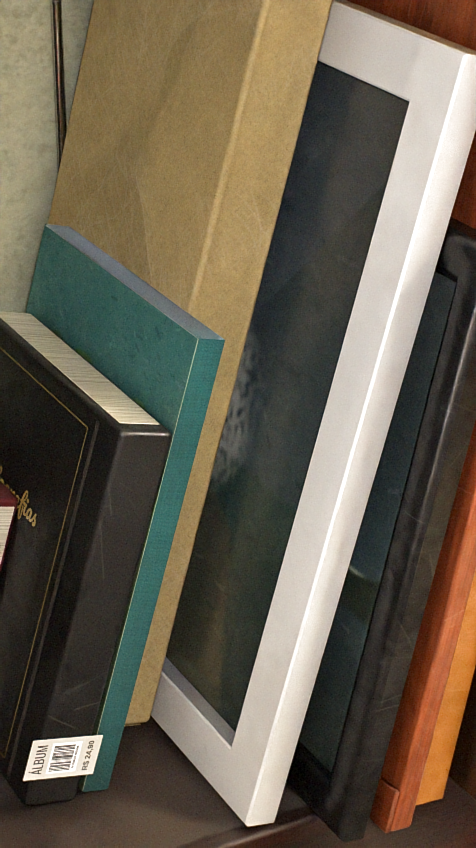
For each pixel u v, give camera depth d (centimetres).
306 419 99.0
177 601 107.1
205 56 96.9
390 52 90.2
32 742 101.0
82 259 105.0
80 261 105.2
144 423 95.7
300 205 99.6
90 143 108.1
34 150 115.7
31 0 111.0
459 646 99.1
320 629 97.3
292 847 103.0
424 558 93.6
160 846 100.3
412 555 93.4
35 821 102.2
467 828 109.6
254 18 92.8
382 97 93.3
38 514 101.2
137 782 105.4
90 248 106.4
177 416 95.6
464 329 88.9
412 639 95.9
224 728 104.4
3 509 102.7
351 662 100.7
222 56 95.4
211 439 103.0
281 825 102.1
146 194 102.3
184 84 98.8
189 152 98.2
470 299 88.4
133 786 105.1
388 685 96.5
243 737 101.3
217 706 106.6
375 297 91.1
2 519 103.0
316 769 102.3
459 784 104.3
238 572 104.7
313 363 98.4
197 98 97.6
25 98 113.8
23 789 101.7
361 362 92.1
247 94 93.9
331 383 97.0
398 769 100.0
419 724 98.3
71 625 97.8
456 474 92.2
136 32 103.4
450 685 100.1
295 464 99.9
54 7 111.6
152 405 97.9
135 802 103.7
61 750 101.1
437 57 87.1
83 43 113.9
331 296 97.1
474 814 109.3
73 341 105.7
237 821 102.3
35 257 119.3
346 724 99.0
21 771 102.0
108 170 106.1
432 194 88.0
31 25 111.7
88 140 108.3
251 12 93.1
